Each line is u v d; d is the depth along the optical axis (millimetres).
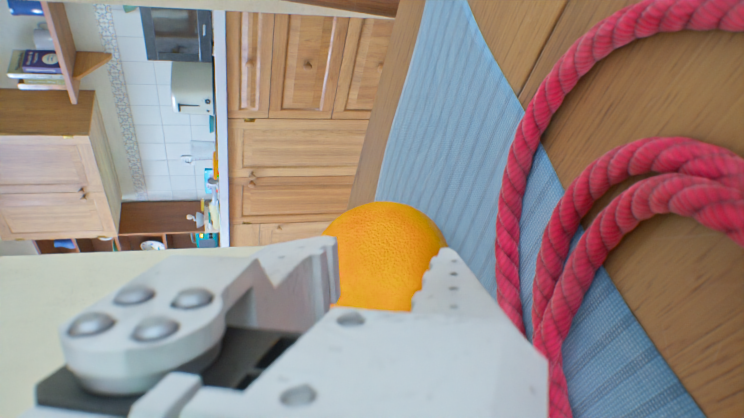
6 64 2816
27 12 2429
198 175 3689
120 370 76
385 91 445
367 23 2212
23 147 2852
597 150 195
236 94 2388
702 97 152
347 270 285
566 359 215
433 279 126
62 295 1143
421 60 361
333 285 156
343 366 76
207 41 2385
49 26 2439
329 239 160
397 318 89
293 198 3028
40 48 2621
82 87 2999
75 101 2782
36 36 2580
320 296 147
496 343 80
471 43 288
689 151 144
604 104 191
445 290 118
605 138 191
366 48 2304
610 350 189
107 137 3311
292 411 67
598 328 195
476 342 80
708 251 151
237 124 2528
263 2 1895
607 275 190
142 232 3680
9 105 2869
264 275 111
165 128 3314
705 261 152
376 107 472
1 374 1042
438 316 89
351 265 285
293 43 2232
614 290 187
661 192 143
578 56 188
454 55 310
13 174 2987
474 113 287
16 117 2835
